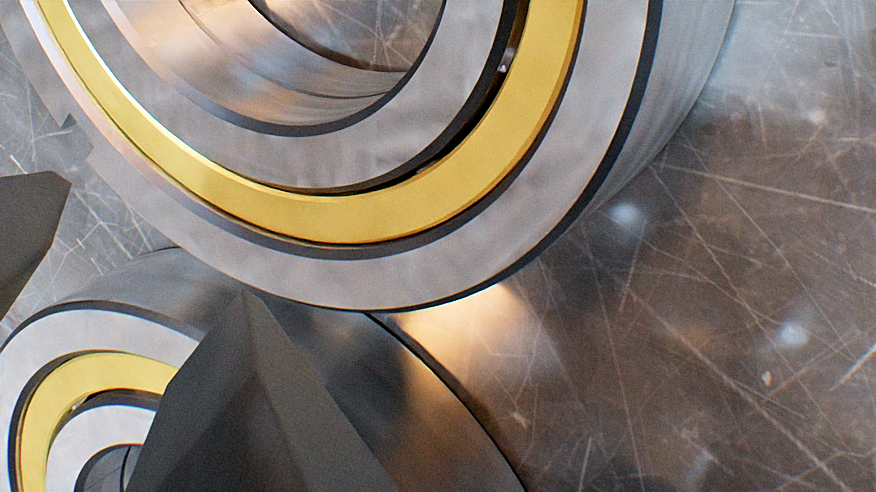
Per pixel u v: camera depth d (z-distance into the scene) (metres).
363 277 0.181
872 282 0.163
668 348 0.184
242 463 0.075
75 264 0.256
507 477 0.203
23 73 0.248
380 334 0.211
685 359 0.183
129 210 0.242
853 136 0.160
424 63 0.165
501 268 0.167
